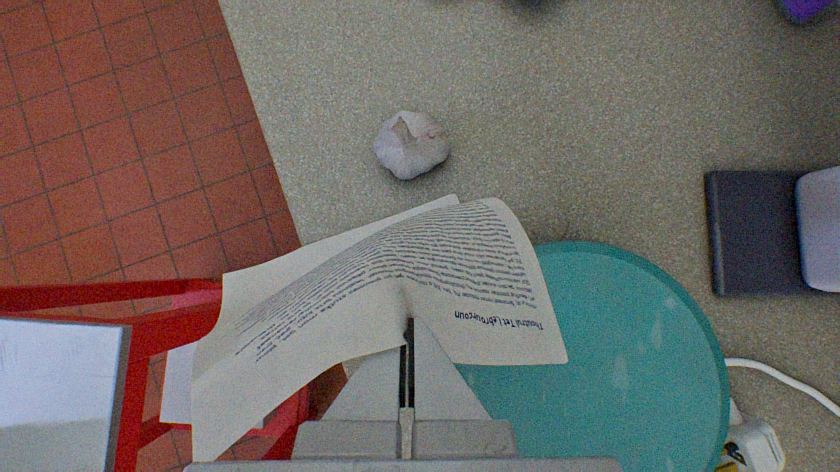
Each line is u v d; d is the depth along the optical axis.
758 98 0.377
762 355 0.356
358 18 0.381
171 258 1.253
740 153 0.372
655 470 0.262
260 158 1.284
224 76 1.308
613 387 0.267
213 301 1.094
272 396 0.126
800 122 0.375
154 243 1.257
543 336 0.236
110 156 1.281
